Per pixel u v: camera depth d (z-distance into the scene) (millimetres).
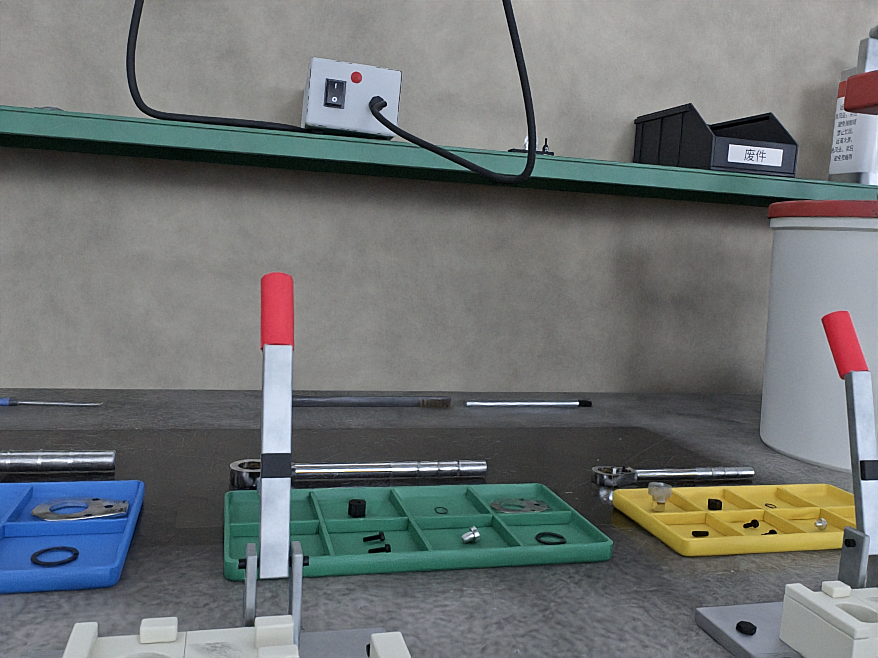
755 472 674
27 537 441
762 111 1012
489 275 948
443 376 949
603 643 367
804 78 1022
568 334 984
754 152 824
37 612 365
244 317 881
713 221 1015
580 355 992
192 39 830
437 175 899
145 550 440
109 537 448
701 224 1011
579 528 501
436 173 899
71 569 385
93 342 844
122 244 838
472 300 946
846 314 411
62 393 814
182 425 715
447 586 418
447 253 931
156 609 374
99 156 822
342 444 684
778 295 746
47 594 382
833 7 1019
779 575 458
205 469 591
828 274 686
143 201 838
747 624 371
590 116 954
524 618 387
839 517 536
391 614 383
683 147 862
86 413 738
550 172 771
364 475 586
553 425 803
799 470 686
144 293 851
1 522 440
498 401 871
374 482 585
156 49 822
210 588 399
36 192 811
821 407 699
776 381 747
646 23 957
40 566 406
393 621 375
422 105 900
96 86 812
